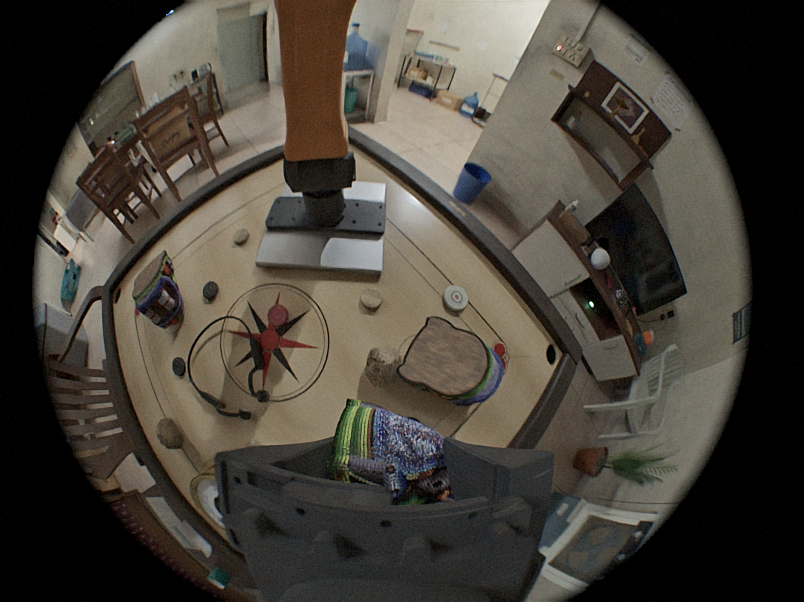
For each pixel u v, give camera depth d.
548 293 1.075
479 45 1.308
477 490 0.053
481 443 0.238
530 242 1.002
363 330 0.277
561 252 0.867
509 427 0.253
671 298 0.407
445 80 2.195
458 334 0.228
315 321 0.269
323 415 0.225
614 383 1.085
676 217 0.297
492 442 0.240
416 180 0.386
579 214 0.916
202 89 1.114
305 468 0.062
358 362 0.259
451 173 1.531
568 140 0.684
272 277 0.279
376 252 0.310
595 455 0.620
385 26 0.698
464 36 1.280
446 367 0.209
